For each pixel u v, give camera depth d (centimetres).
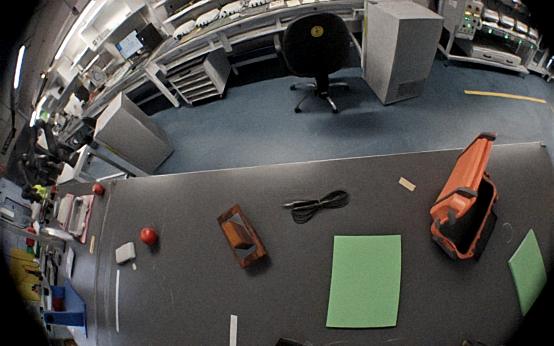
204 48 160.5
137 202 66.6
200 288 44.7
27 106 216.6
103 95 194.7
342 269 38.4
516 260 20.7
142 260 53.3
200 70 176.1
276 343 33.7
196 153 188.2
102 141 130.3
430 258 33.5
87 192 87.2
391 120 146.4
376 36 116.1
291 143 162.0
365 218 43.2
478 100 126.8
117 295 48.4
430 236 35.9
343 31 92.5
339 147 148.4
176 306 43.2
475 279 25.9
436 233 32.5
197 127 207.6
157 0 140.1
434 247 34.3
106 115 134.6
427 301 28.9
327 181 50.3
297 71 122.3
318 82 130.0
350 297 34.8
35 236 50.7
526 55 90.7
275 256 44.7
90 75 171.0
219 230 51.8
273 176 55.3
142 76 179.4
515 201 28.1
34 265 94.5
